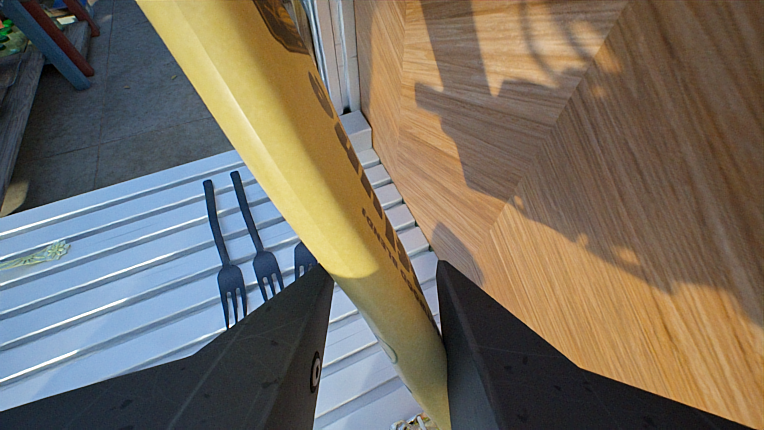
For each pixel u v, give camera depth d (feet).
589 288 0.500
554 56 0.414
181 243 1.149
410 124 0.931
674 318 0.387
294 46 0.193
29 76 5.218
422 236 1.165
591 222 0.452
